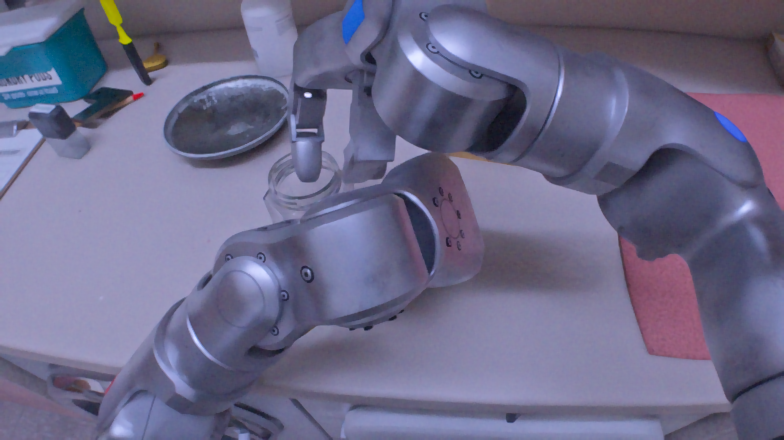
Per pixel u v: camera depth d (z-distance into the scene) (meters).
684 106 0.174
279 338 0.182
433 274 0.200
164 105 0.595
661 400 0.303
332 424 0.689
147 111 0.588
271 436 0.725
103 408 0.219
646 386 0.311
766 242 0.152
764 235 0.156
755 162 0.175
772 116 0.513
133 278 0.401
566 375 0.322
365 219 0.159
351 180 0.308
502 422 0.510
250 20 0.551
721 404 0.300
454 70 0.152
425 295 0.376
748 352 0.138
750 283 0.146
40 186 0.499
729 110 0.522
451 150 0.184
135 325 0.367
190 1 0.703
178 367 0.201
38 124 0.483
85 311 0.378
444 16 0.155
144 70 0.615
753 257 0.152
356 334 0.355
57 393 0.606
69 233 0.444
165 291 0.390
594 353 0.332
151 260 0.415
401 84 0.162
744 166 0.170
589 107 0.165
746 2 0.609
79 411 0.731
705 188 0.174
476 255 0.258
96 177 0.502
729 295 0.152
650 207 0.194
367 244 0.158
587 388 0.314
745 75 0.585
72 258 0.420
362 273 0.157
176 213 0.455
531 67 0.157
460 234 0.241
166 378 0.200
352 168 0.287
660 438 0.502
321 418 0.659
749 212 0.167
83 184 0.495
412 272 0.167
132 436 0.209
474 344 0.344
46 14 0.562
